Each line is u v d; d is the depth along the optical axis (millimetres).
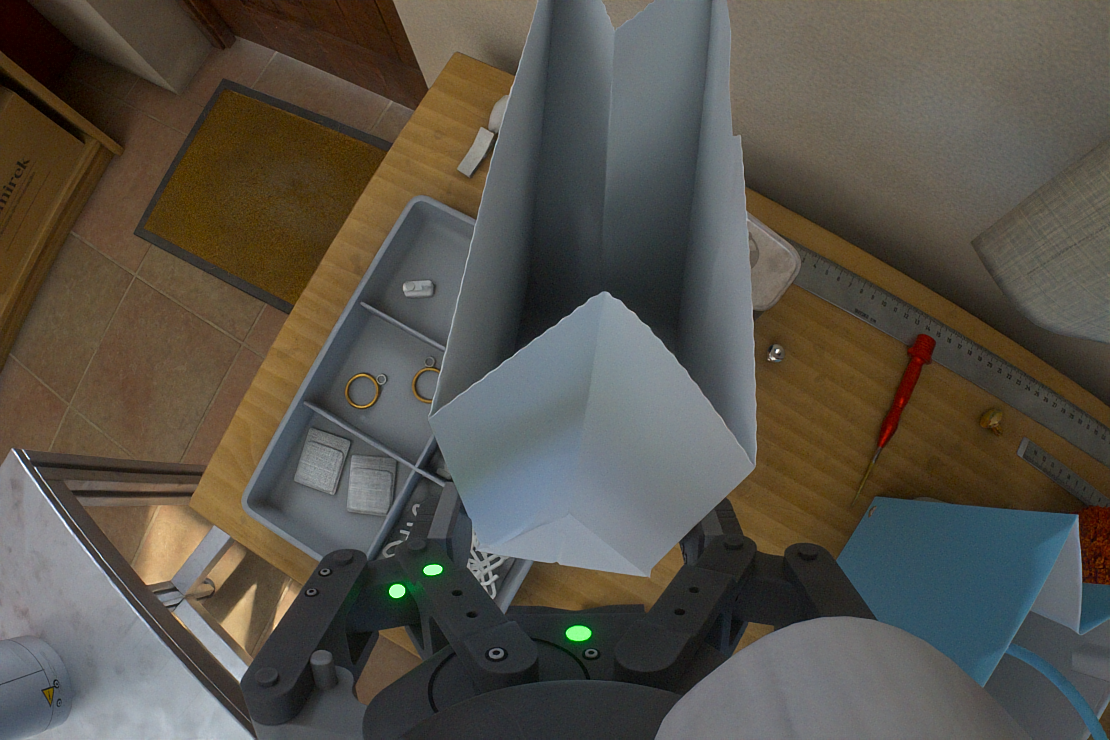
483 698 108
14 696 477
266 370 561
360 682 1271
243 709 579
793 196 603
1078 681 293
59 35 1429
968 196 456
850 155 498
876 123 446
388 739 129
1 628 573
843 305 544
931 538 400
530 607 171
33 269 1378
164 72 1388
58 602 575
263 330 1379
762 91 486
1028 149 373
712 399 173
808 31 400
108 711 557
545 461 239
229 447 554
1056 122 337
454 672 147
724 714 51
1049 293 296
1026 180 400
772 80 467
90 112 1487
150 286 1409
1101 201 231
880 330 541
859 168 507
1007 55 318
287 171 1415
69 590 576
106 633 569
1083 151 341
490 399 137
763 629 513
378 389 548
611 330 144
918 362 523
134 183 1447
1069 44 281
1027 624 390
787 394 538
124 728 555
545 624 163
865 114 444
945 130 409
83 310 1410
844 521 522
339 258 572
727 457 130
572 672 147
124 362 1387
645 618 154
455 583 168
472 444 154
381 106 1437
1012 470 519
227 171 1424
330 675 150
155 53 1330
